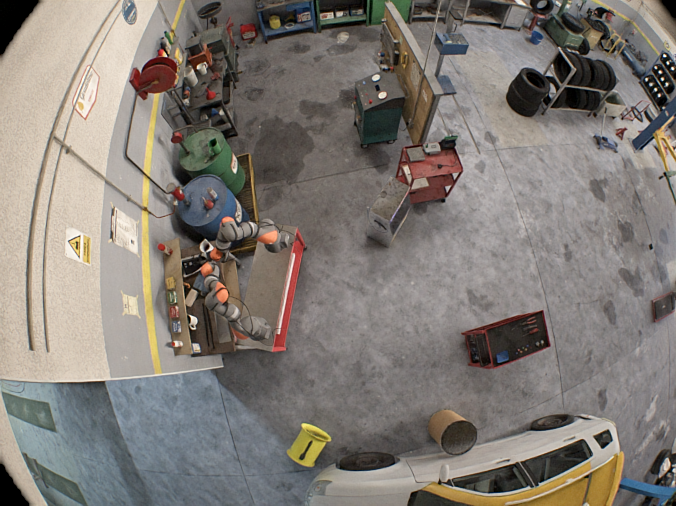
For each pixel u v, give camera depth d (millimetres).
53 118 1283
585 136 4683
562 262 4142
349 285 4097
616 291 4023
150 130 2885
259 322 3092
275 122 4664
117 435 3555
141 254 2518
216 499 3399
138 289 2367
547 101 4580
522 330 3154
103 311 1813
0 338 731
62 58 1190
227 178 3814
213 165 3424
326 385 3819
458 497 2294
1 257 843
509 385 3773
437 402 3752
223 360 3882
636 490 2465
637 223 4295
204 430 3655
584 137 4676
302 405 3760
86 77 1584
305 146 4553
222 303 2613
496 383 3786
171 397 3748
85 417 3580
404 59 3476
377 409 3745
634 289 4020
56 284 1347
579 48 5202
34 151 1127
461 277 4109
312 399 3778
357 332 3966
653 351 3744
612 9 4120
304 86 4830
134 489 3328
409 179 3858
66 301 1421
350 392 3798
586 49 4907
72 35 1204
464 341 3923
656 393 3539
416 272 4129
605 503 1853
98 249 1876
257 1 4336
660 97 4609
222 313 2647
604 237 4230
